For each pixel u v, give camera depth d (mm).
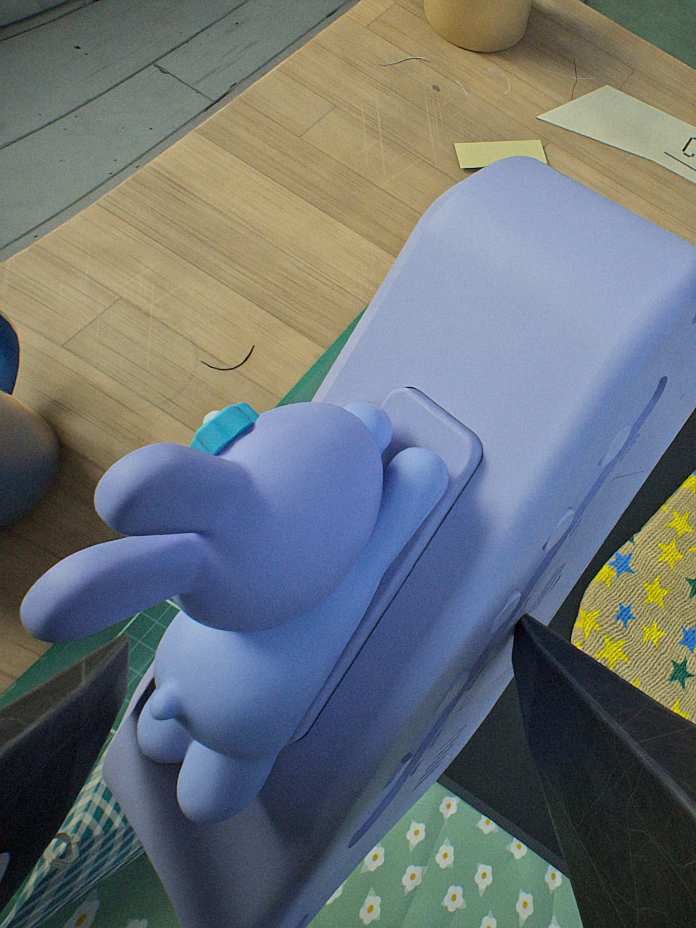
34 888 259
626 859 81
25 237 1349
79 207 1400
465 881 304
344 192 452
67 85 1518
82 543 332
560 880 312
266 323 400
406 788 123
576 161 509
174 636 78
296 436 68
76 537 332
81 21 1597
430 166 477
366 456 72
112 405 362
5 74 1495
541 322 85
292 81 483
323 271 423
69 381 363
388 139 479
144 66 1586
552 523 94
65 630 56
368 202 452
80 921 282
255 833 94
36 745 82
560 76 544
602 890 86
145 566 59
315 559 68
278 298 408
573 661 102
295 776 93
